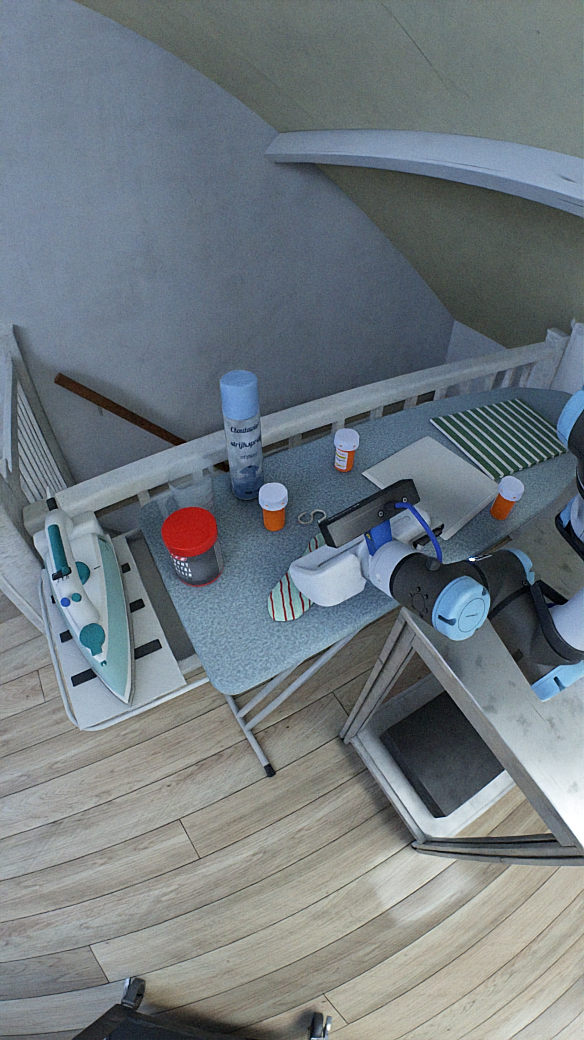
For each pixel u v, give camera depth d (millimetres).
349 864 978
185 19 537
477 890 884
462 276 1535
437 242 1363
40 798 1049
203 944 793
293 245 1504
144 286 1334
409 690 1227
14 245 978
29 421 1247
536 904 815
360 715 958
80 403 1513
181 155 1045
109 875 912
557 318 1228
